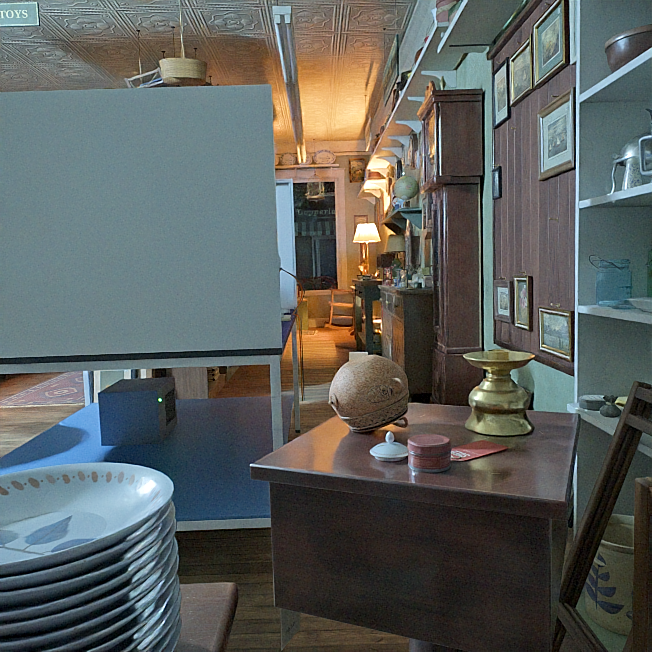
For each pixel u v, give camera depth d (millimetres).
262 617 1724
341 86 7071
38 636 276
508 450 841
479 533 715
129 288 1794
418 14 5040
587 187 1651
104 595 307
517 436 908
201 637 385
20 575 270
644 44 1425
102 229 1776
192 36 5435
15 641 273
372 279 5865
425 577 749
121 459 2503
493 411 920
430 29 4964
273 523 835
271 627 1674
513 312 3083
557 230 2485
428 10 4858
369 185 8748
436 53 3854
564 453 820
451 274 3675
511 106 2953
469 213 3642
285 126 8933
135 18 5015
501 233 3239
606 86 1482
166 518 352
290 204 3559
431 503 736
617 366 1700
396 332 4590
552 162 2488
